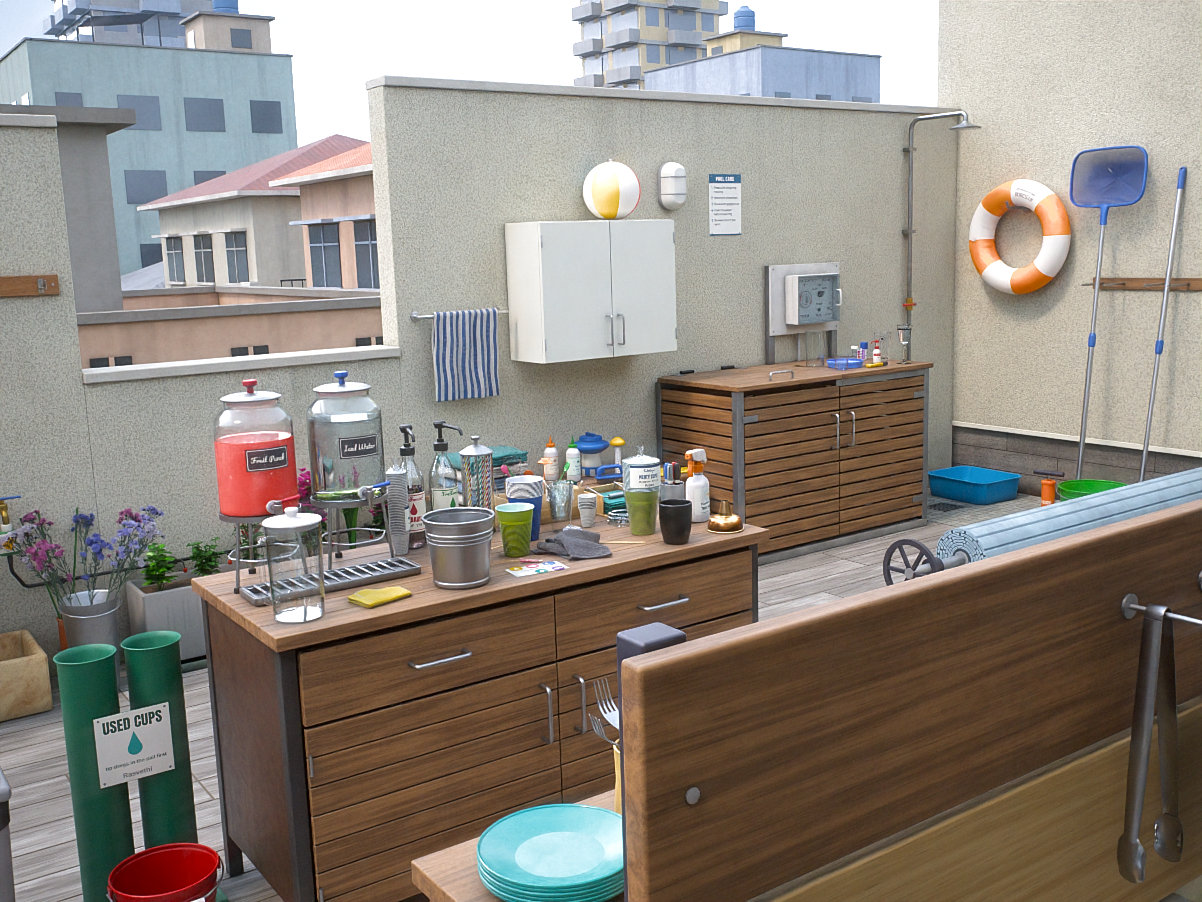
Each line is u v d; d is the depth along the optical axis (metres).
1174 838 0.850
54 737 3.798
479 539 2.632
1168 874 0.909
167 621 4.297
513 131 5.186
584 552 2.883
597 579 2.797
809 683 0.653
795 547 5.669
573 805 1.456
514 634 2.696
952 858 0.747
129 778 2.632
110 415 4.361
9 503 4.201
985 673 0.744
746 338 6.111
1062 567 0.779
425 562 2.889
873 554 5.651
